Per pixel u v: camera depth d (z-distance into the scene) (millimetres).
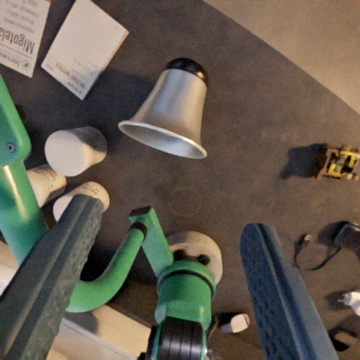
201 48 334
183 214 441
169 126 244
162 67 352
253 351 539
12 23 354
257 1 993
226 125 371
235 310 516
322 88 328
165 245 376
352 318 481
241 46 325
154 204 442
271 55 323
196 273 362
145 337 446
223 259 466
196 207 432
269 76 334
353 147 351
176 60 273
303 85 331
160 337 275
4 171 110
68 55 356
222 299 508
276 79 334
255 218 423
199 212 435
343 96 1083
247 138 373
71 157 338
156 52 345
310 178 381
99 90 379
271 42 1049
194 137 263
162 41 338
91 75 363
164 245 371
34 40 360
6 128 94
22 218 119
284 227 421
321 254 431
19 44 366
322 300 472
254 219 424
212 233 447
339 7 948
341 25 973
